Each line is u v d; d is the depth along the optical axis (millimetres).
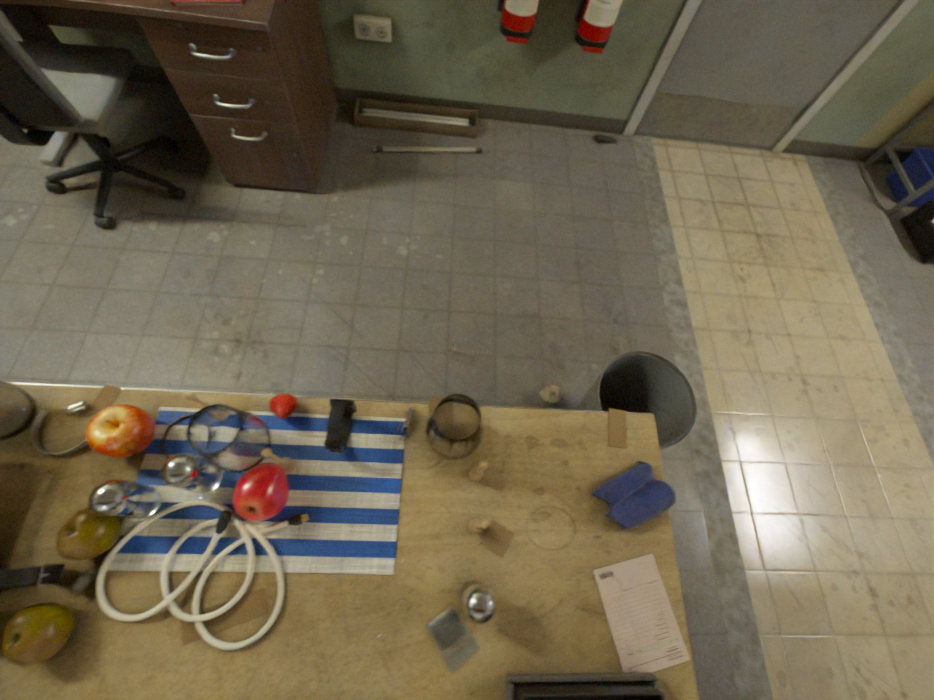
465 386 1692
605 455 730
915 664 1465
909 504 1698
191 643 564
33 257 1710
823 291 2097
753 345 1922
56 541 551
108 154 1768
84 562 587
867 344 1995
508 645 603
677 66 2055
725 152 2437
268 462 626
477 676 585
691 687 607
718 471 1665
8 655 499
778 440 1747
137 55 2043
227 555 608
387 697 564
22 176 1858
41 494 614
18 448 635
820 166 2479
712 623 1446
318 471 667
